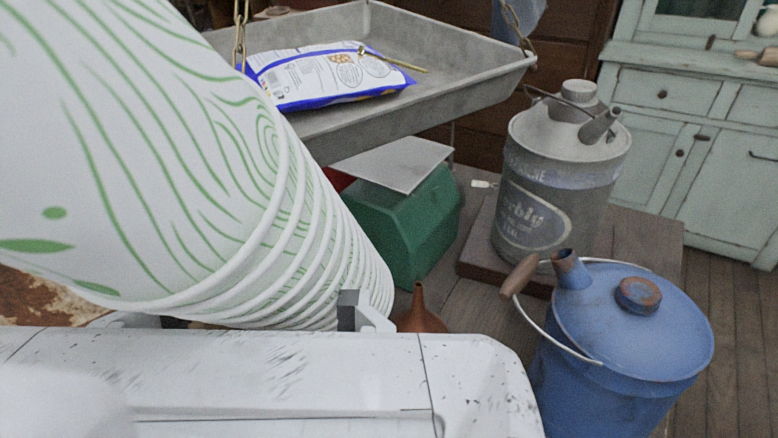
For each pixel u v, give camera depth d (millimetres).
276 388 127
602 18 1609
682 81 1597
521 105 1960
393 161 748
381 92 425
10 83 59
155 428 96
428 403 122
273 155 119
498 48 440
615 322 451
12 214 72
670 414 1388
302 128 407
